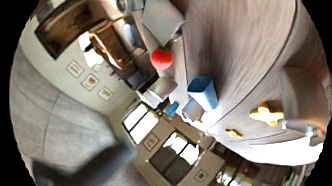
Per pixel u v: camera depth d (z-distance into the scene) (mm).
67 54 1170
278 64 55
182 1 85
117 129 2783
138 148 2242
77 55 1443
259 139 182
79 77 1759
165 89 290
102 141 1754
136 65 3107
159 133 2410
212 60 146
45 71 709
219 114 279
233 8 54
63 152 536
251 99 133
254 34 60
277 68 59
